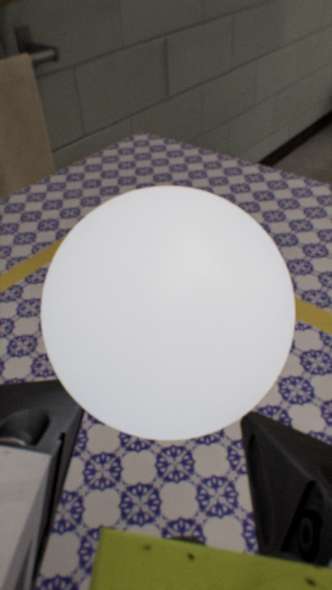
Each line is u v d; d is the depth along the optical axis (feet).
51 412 0.290
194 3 4.968
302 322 1.527
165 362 0.266
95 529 1.056
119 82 4.585
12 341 1.536
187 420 0.290
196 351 0.266
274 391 1.321
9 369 1.442
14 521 0.171
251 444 0.395
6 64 3.192
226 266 0.274
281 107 7.510
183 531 1.041
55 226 2.082
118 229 0.287
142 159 2.578
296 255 1.812
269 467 0.334
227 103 6.234
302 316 1.547
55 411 0.294
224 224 0.292
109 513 1.082
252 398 0.304
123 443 1.221
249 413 0.415
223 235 0.285
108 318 0.270
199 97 5.698
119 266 0.273
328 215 2.022
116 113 4.720
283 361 0.318
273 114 7.391
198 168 2.451
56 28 3.814
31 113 3.481
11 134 3.462
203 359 0.268
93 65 4.256
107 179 2.413
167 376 0.269
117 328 0.268
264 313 0.283
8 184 3.511
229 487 1.113
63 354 0.296
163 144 2.722
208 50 5.470
